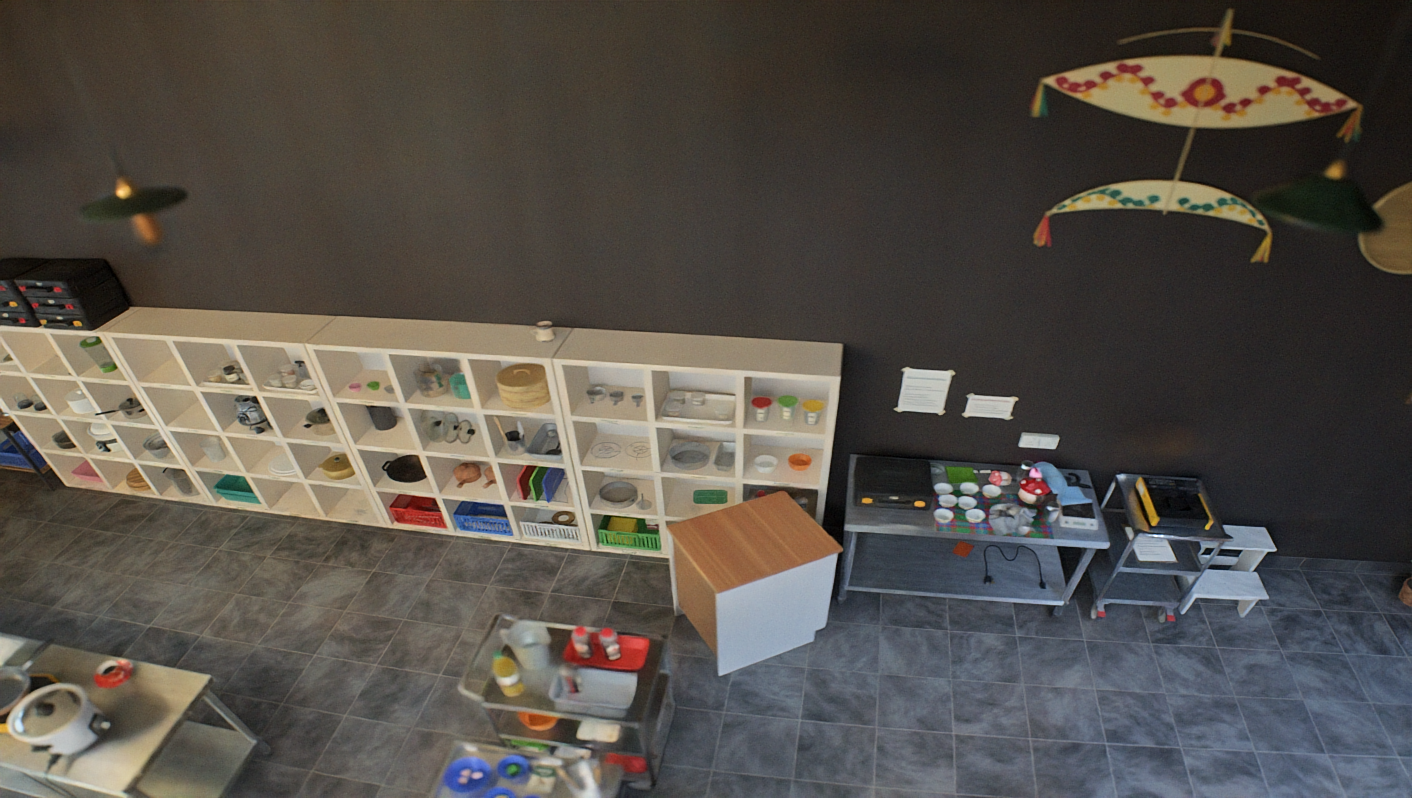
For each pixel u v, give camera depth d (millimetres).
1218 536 3616
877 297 3568
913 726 3596
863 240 3382
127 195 1812
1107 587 3935
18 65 3267
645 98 3073
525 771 2621
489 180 3418
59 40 1558
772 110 3040
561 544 4648
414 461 4683
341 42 3047
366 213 3616
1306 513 4104
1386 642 3885
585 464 4151
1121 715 3598
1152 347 3533
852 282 3533
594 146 3245
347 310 4046
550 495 4415
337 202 3593
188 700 2862
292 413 4417
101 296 3995
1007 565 4253
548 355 3691
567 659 2990
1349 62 2566
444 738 3538
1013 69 2794
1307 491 3994
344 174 3483
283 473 4628
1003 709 3660
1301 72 2621
